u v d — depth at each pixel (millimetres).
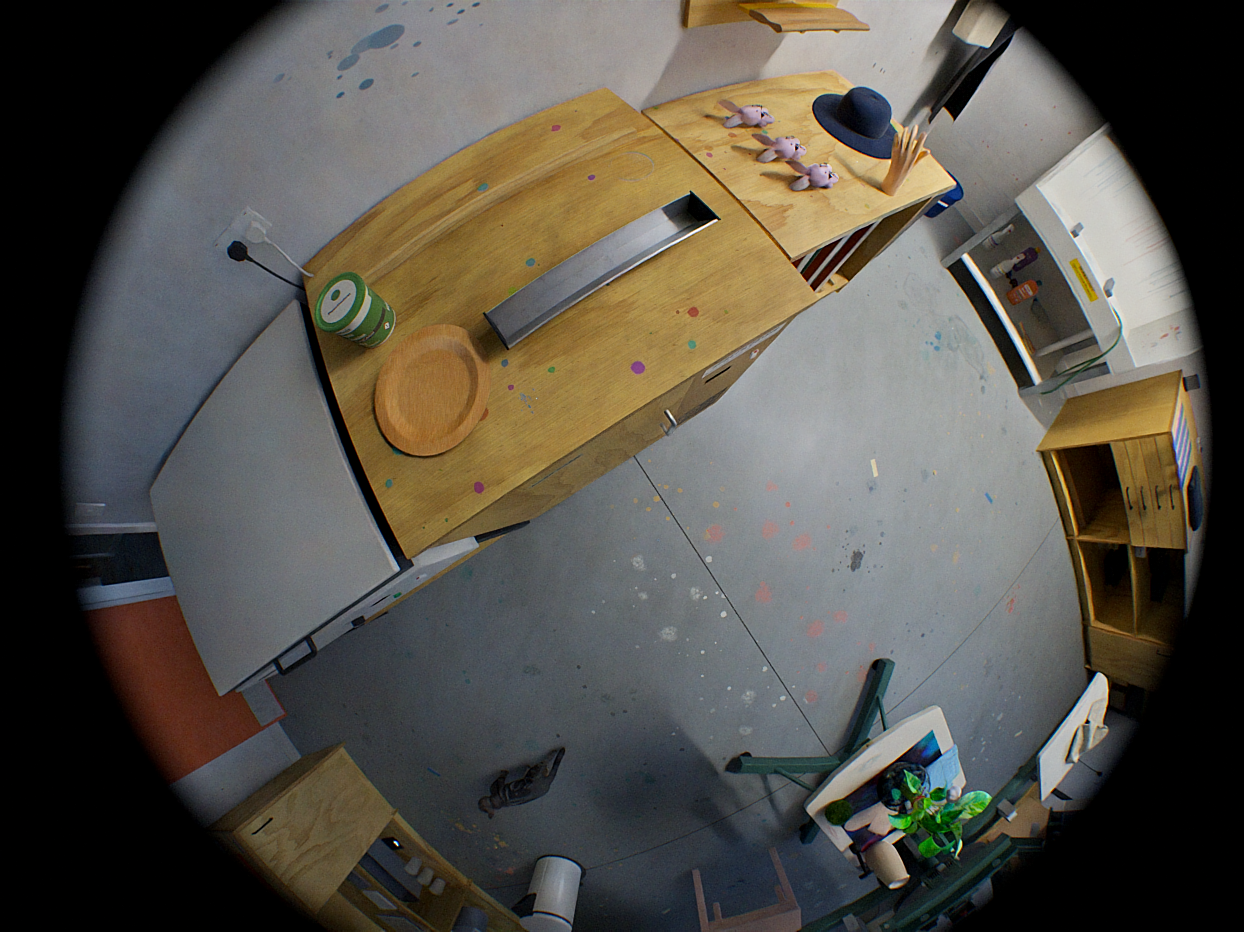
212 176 286
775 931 817
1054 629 1380
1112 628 1099
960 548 1450
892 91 982
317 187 475
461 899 1073
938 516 1467
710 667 1414
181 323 433
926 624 1416
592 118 616
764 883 1253
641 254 558
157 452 570
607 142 584
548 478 704
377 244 589
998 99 897
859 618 1427
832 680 1399
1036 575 1422
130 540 1440
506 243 583
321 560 563
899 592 1435
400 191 602
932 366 1538
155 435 534
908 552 1453
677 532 1471
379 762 1345
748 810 1327
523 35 431
